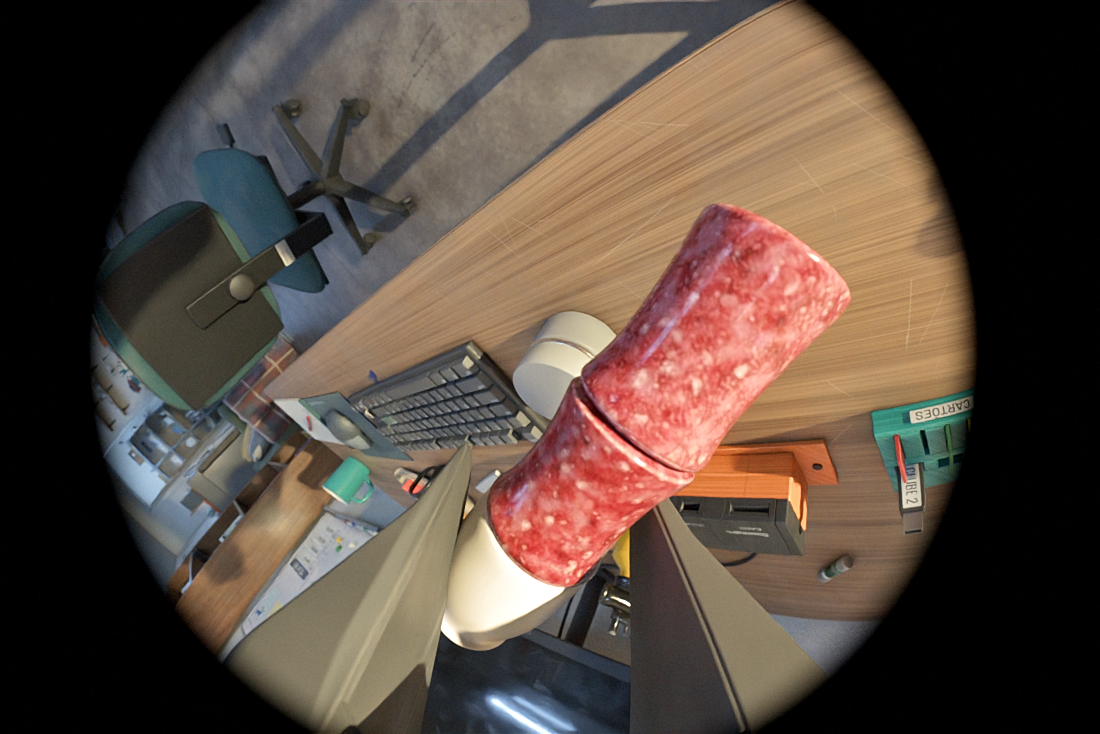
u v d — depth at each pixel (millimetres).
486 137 1000
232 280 779
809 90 130
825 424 236
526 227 238
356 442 718
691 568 72
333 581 61
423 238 1378
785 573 399
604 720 396
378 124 1113
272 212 922
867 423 220
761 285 62
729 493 268
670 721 63
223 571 1623
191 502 3204
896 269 157
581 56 768
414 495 591
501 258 265
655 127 167
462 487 101
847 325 187
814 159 146
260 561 1750
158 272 661
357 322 427
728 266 65
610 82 782
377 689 54
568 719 420
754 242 62
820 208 158
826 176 148
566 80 817
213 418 6413
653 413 71
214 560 1609
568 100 846
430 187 1201
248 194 901
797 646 54
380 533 74
